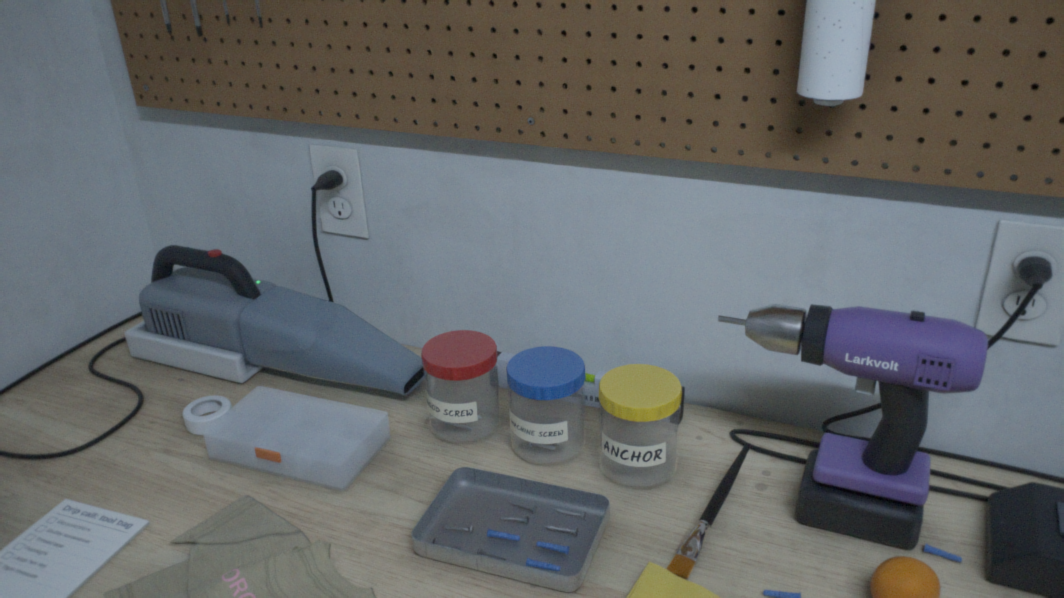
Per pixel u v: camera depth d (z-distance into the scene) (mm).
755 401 955
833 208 826
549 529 808
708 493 846
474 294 1052
